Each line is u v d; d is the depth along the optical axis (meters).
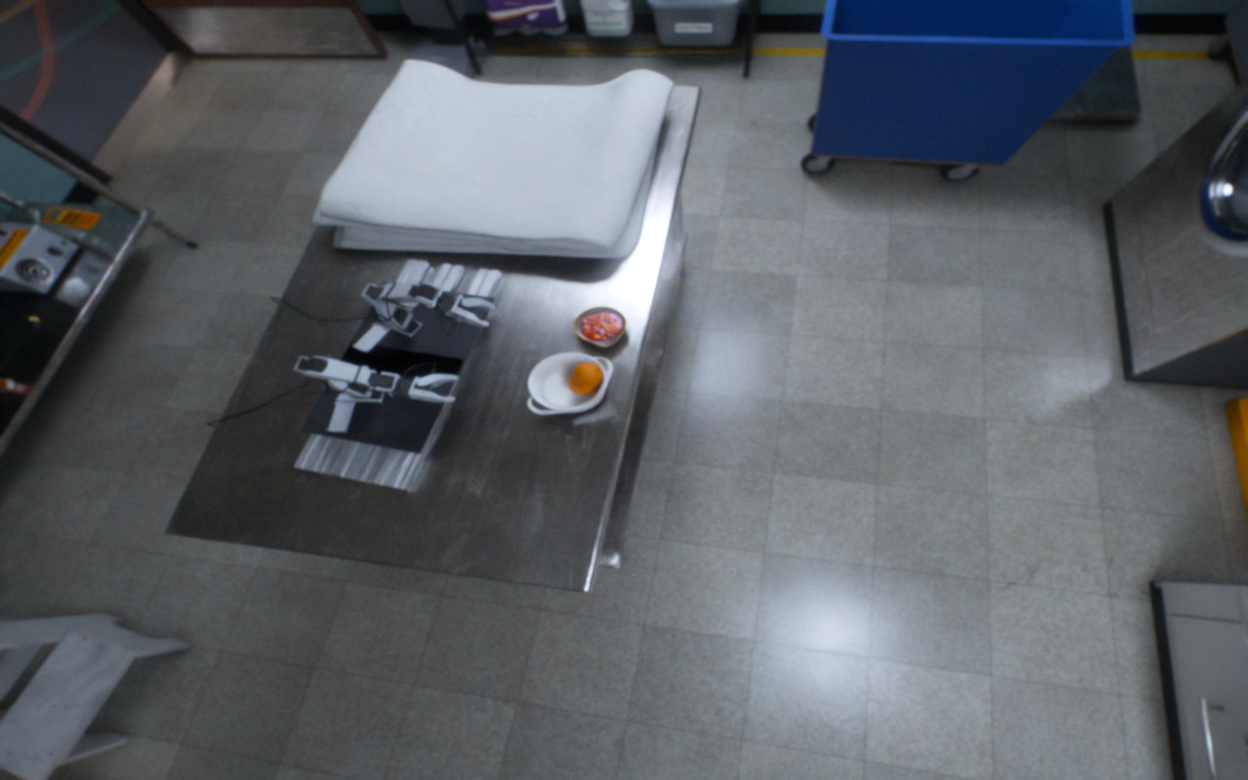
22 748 1.512
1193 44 2.402
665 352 2.067
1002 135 1.902
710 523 1.817
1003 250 2.103
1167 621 1.551
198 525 1.053
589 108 1.291
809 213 2.246
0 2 3.352
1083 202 2.151
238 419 1.132
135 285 2.417
